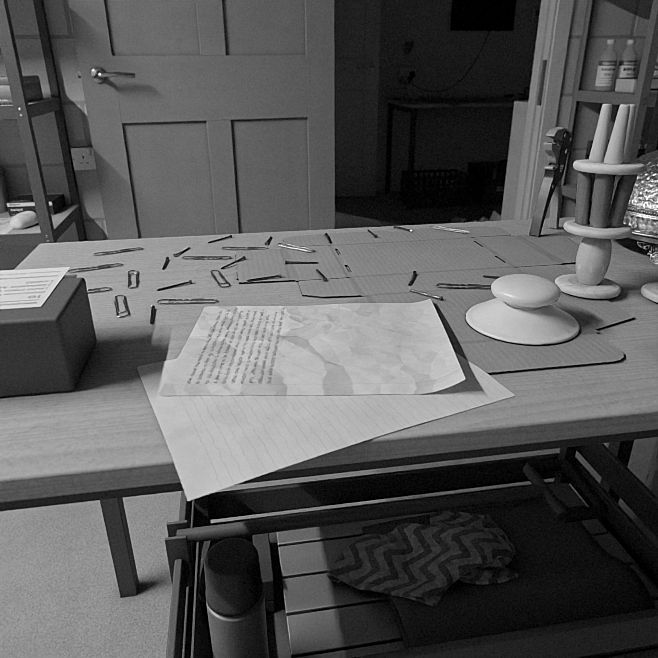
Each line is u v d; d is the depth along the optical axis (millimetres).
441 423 488
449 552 954
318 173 2394
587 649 786
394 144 4986
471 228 1046
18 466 439
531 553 1016
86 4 1933
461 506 939
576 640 774
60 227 2078
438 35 4692
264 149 2303
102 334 652
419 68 4770
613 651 862
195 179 2268
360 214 4377
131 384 550
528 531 1065
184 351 610
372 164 4822
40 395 533
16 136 2236
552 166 964
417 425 485
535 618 871
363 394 527
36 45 2126
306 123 2312
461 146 5090
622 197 700
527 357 589
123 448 459
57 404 518
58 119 2233
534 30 4799
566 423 494
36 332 508
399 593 908
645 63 2081
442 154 5091
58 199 2255
